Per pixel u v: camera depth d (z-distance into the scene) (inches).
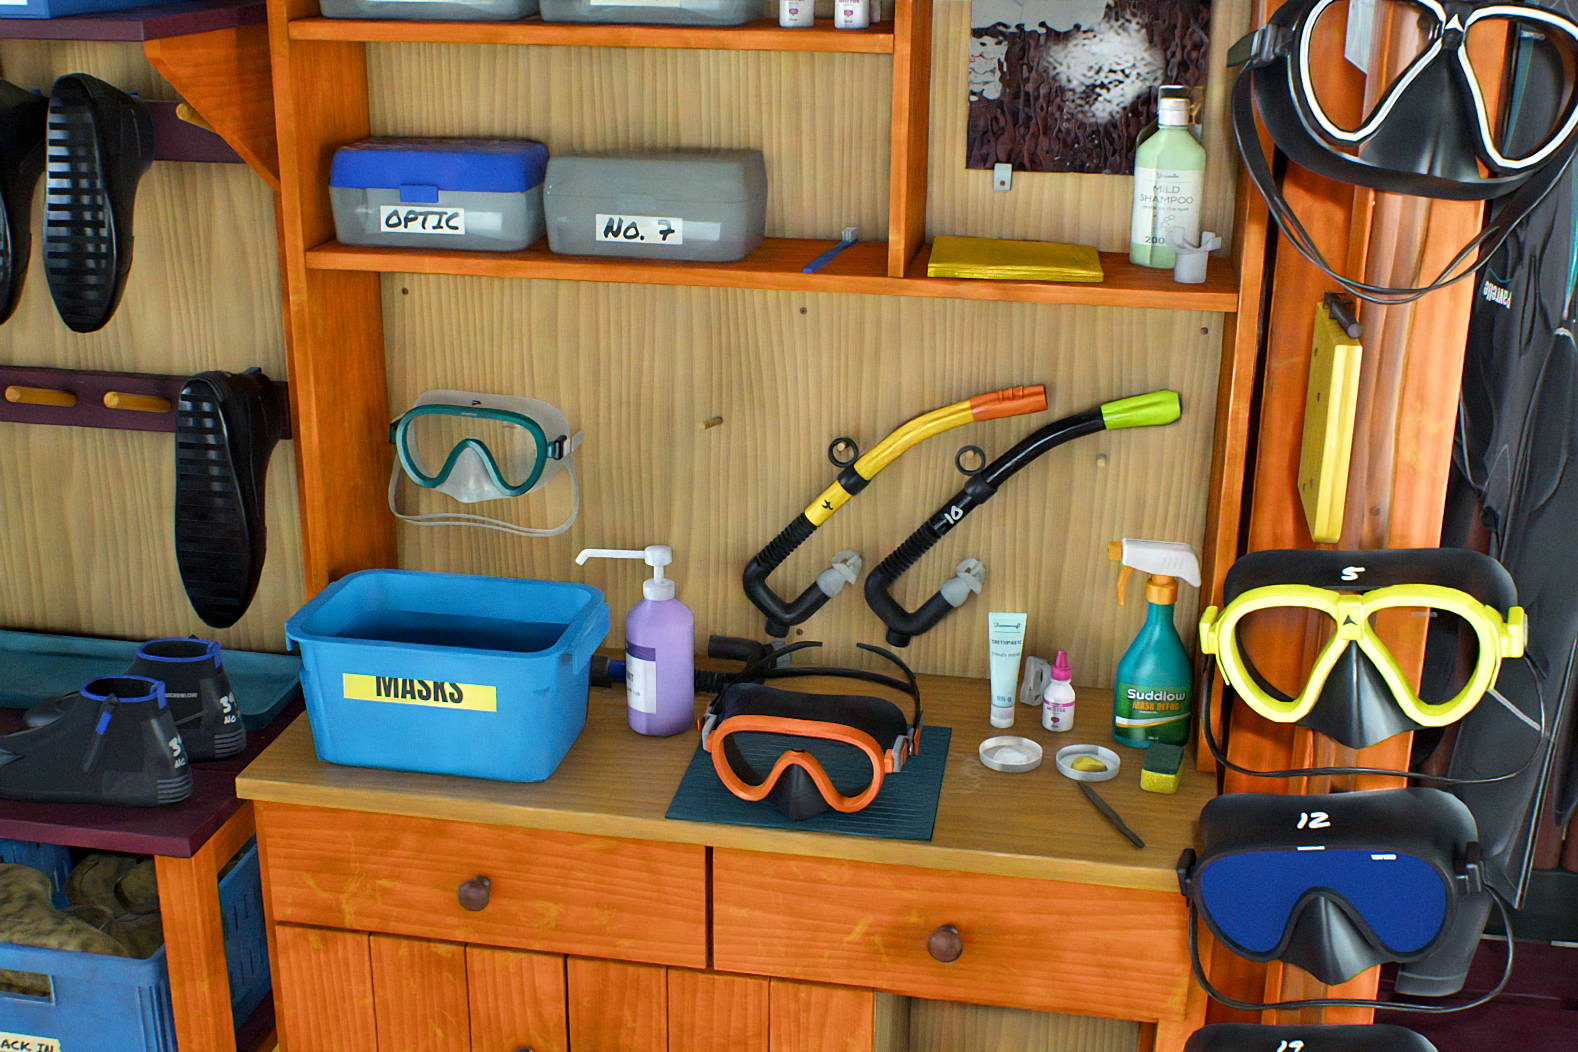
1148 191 71.29
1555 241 54.37
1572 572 52.82
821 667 77.04
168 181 81.68
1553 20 39.27
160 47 67.89
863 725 68.55
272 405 82.00
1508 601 45.57
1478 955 80.52
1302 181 68.24
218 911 76.44
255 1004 86.52
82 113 74.86
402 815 72.39
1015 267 69.52
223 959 77.18
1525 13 39.30
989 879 68.59
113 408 84.96
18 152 77.72
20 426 87.18
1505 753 53.98
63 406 85.41
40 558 89.40
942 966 70.19
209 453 78.42
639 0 69.22
